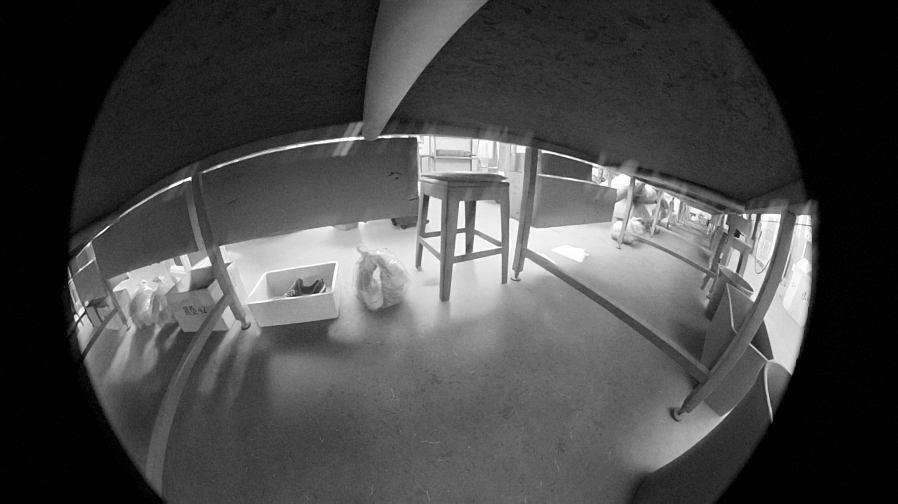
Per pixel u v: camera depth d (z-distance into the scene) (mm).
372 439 328
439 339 633
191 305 425
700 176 298
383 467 270
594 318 671
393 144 536
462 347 601
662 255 1243
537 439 316
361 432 340
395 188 590
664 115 134
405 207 624
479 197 740
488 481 243
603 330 604
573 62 122
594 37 72
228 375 365
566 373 473
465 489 230
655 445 175
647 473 122
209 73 58
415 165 583
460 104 337
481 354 573
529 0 57
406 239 1465
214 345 443
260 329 583
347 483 220
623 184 1990
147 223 234
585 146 589
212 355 402
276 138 403
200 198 356
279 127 326
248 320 610
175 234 326
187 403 198
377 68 118
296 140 429
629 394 348
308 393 407
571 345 568
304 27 70
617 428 274
